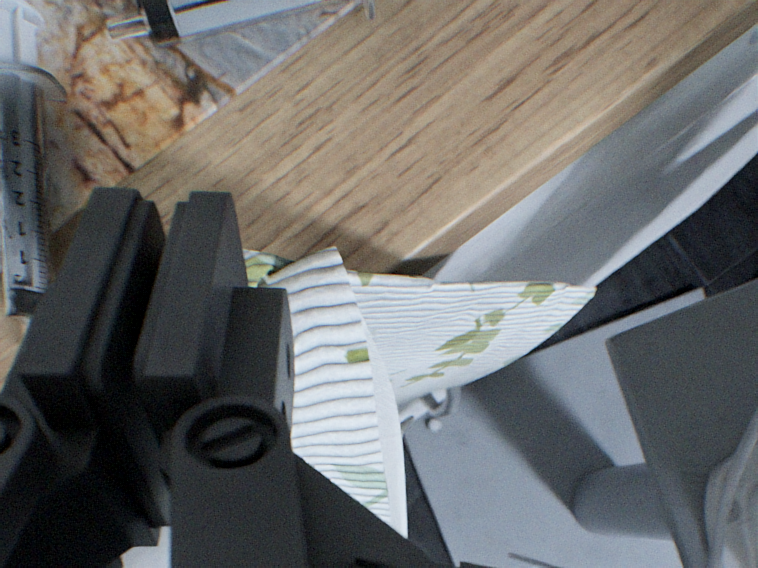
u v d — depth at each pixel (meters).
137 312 0.078
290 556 0.056
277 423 0.065
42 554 0.070
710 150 0.505
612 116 0.184
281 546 0.057
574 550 0.990
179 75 0.165
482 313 0.207
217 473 0.061
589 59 0.174
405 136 0.173
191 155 0.169
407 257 0.176
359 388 0.119
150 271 0.083
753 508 0.382
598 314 0.972
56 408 0.067
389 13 0.170
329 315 0.112
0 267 0.167
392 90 0.171
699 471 0.396
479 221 0.189
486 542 0.979
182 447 0.062
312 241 0.174
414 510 0.981
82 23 0.162
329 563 0.063
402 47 0.171
